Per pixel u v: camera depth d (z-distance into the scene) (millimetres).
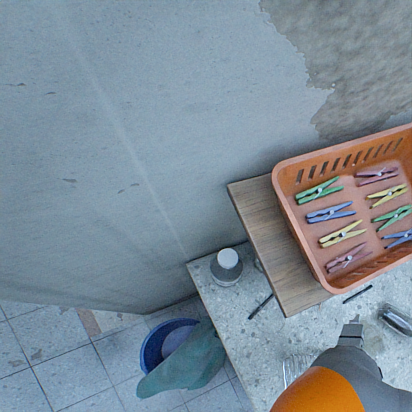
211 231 602
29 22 151
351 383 311
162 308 1421
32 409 1240
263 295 801
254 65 238
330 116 365
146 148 279
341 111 364
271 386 781
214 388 1491
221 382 1505
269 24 209
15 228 313
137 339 1399
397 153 505
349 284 387
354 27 244
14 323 1251
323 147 442
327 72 284
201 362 1064
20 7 144
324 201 462
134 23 171
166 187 362
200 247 681
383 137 433
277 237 432
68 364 1299
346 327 540
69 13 154
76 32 164
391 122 460
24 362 1248
